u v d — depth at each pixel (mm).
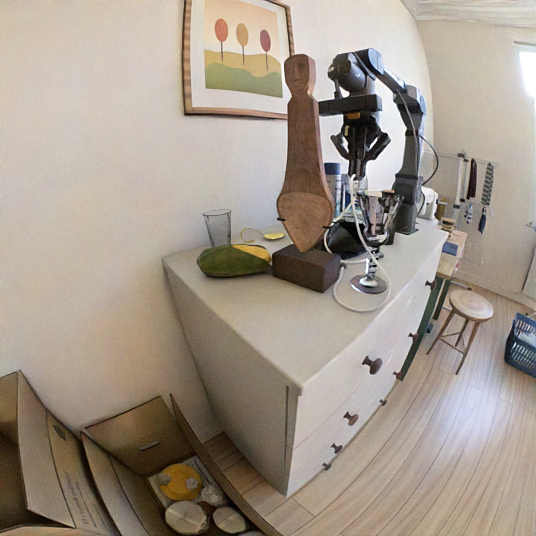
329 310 332
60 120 309
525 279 1373
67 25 175
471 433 671
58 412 443
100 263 475
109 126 391
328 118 806
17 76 162
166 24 346
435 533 246
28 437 205
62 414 453
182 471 731
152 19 316
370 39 823
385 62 964
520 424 498
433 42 1242
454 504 343
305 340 279
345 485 664
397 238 600
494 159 1397
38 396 394
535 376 694
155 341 631
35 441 224
